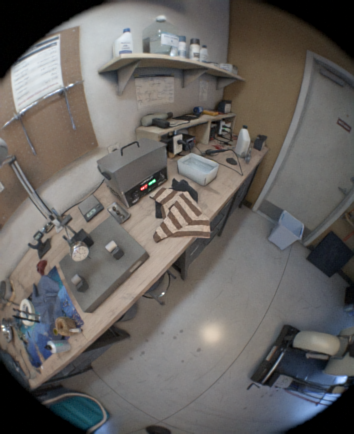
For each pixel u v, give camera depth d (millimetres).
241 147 837
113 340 641
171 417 329
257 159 920
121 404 369
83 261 386
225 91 974
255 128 1087
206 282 1248
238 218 1712
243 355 796
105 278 361
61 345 194
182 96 736
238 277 1271
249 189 1638
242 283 1232
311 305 984
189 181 711
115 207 572
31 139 240
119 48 194
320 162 843
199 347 878
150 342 890
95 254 405
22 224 358
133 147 537
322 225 1131
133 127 651
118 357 752
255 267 1328
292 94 602
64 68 145
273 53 382
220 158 878
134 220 557
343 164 645
